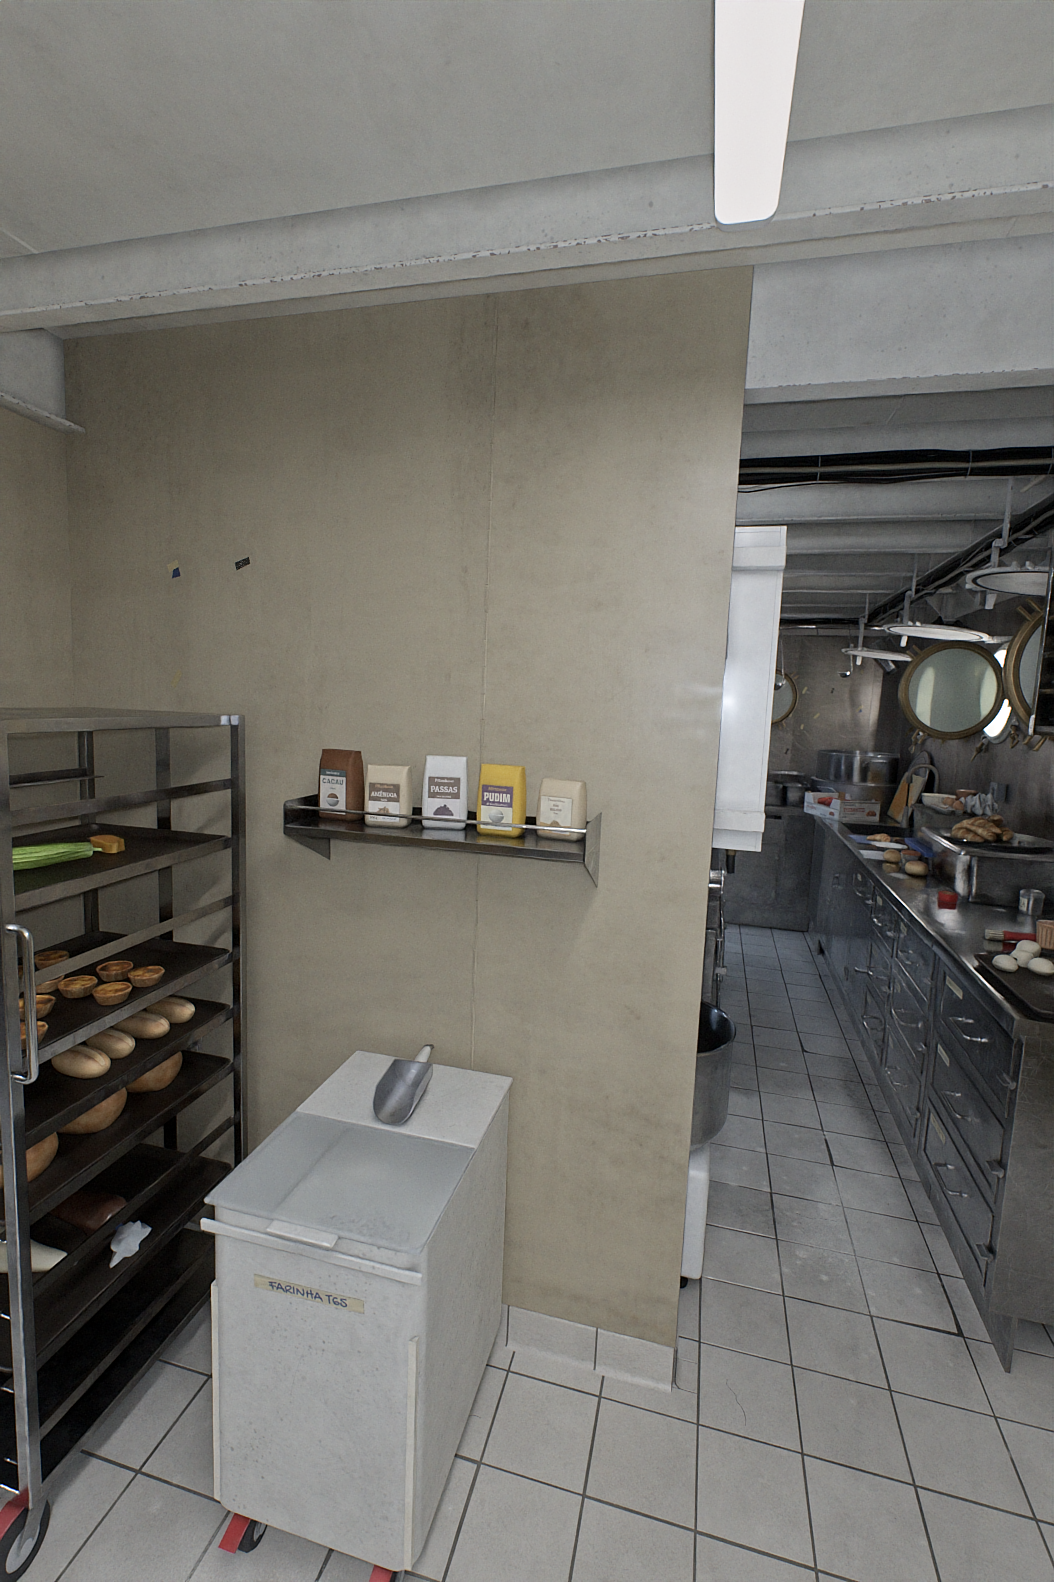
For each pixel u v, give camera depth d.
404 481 1.645
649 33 0.936
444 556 1.639
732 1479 1.511
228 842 1.707
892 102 1.028
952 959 2.129
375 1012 1.810
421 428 1.621
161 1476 1.474
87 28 0.960
